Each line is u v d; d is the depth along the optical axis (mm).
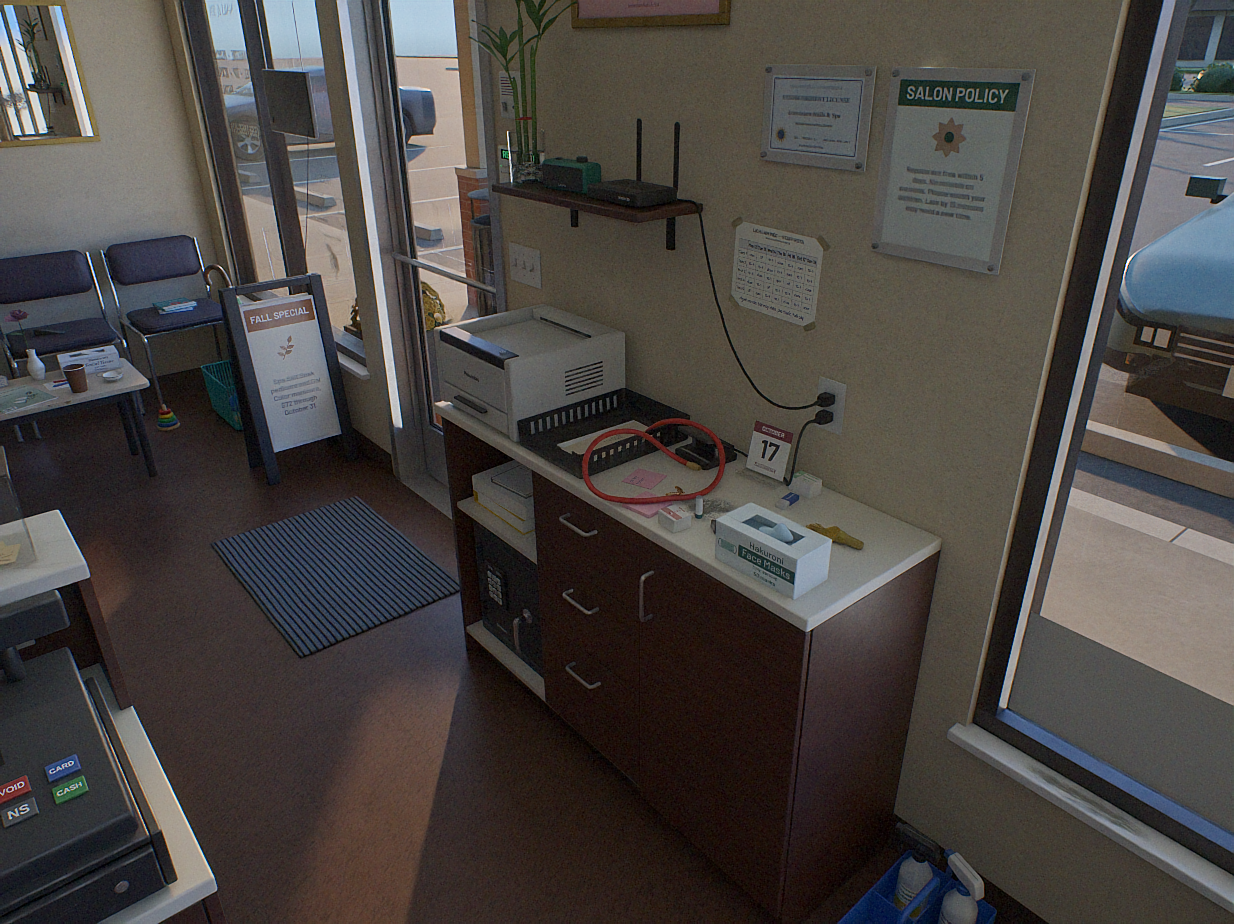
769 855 1771
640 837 2121
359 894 1986
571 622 2145
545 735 2435
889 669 1766
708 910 1942
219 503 3674
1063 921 1768
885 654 1730
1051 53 1321
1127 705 1604
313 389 3841
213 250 5047
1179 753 1554
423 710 2530
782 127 1725
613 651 2028
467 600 2679
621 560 1889
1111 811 1617
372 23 3106
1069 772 1687
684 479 1960
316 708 2541
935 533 1737
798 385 1904
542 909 1948
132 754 1353
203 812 2202
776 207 1810
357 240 3479
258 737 2437
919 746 1934
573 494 1967
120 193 4655
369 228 3362
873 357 1731
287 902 1970
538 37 2070
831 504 1850
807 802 1725
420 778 2297
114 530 3479
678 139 1926
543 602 2230
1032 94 1359
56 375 3801
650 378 2294
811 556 1528
